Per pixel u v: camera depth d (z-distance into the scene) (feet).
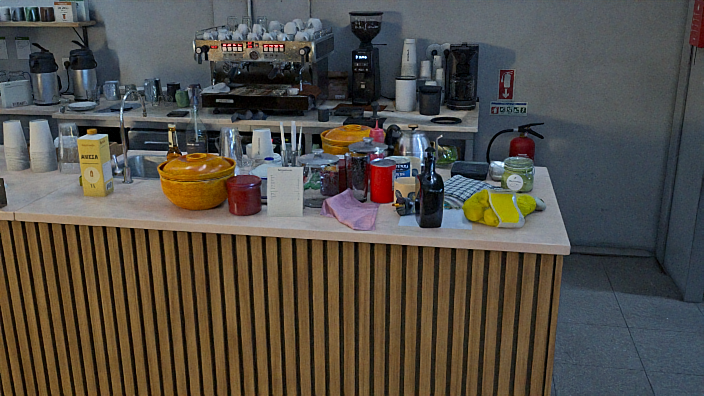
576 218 14.530
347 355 7.005
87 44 15.352
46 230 7.220
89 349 7.573
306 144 12.439
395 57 14.228
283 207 6.885
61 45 15.497
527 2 13.454
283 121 12.351
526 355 6.646
